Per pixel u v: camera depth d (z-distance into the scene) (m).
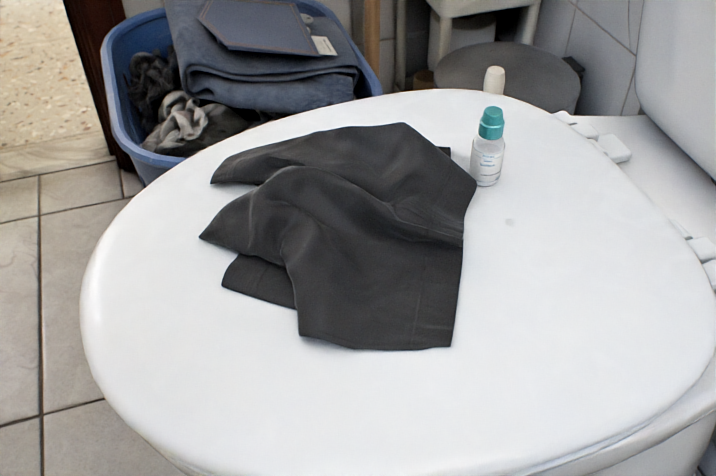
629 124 0.688
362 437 0.394
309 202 0.500
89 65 1.119
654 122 0.666
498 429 0.398
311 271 0.451
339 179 0.497
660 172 0.634
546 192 0.541
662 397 0.418
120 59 1.023
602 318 0.453
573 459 0.420
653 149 0.659
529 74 0.960
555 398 0.412
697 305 0.463
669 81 0.612
